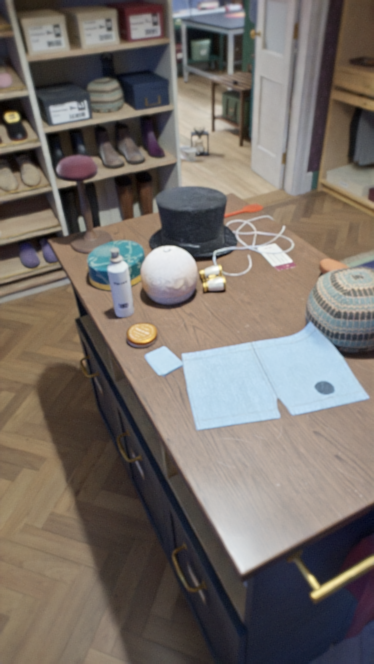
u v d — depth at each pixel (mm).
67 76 2605
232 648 1019
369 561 770
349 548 915
